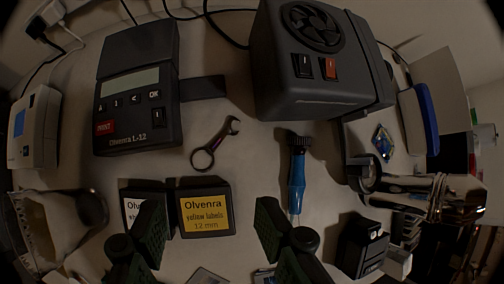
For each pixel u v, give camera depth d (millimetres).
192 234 168
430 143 211
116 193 174
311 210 222
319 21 122
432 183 119
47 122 122
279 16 120
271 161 217
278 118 191
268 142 218
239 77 218
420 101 218
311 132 231
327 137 236
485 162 282
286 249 61
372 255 175
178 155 196
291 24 117
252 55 193
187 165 197
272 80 133
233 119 206
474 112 243
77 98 167
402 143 276
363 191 191
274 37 120
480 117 315
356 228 212
